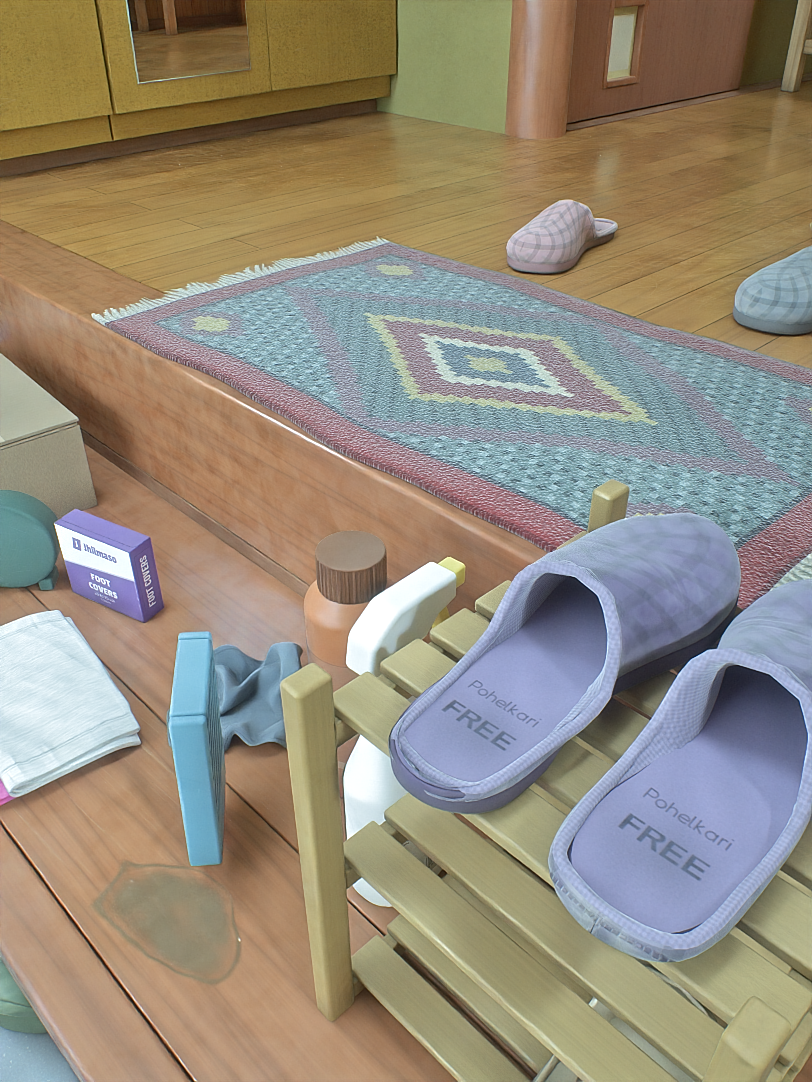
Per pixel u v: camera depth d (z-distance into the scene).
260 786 0.755
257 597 0.963
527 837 0.388
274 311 1.086
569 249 1.212
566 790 0.409
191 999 0.605
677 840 0.368
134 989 0.610
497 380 0.925
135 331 1.036
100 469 1.186
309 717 0.431
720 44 2.386
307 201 1.527
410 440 0.820
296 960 0.628
